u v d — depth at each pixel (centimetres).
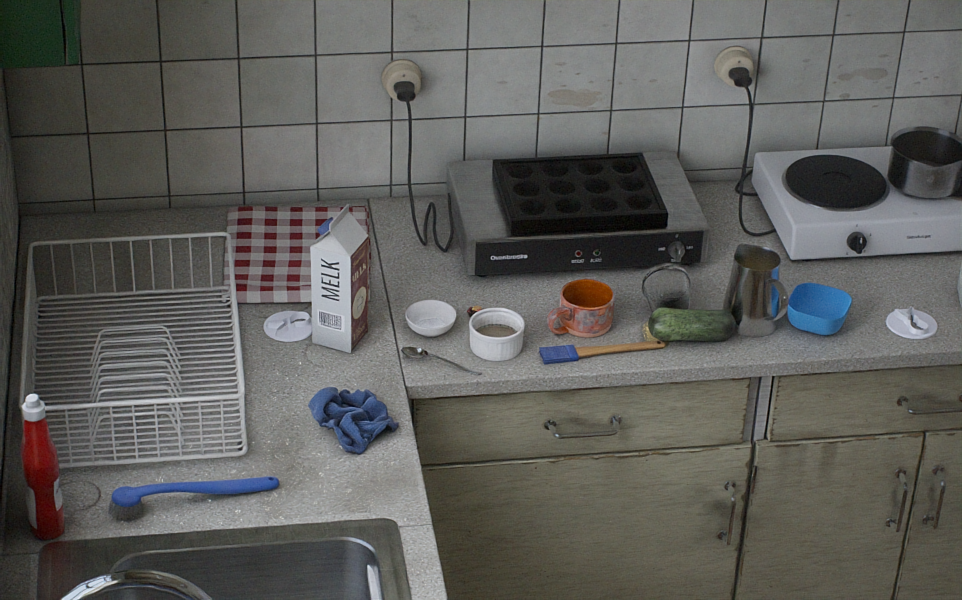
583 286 335.3
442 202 365.1
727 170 374.2
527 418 329.9
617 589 354.3
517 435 331.6
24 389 298.0
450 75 354.4
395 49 349.9
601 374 323.3
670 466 340.3
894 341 333.1
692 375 326.2
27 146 349.7
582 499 341.4
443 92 356.0
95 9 337.4
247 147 356.3
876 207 353.8
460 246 349.0
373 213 361.2
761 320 331.0
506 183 349.3
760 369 327.6
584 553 348.4
